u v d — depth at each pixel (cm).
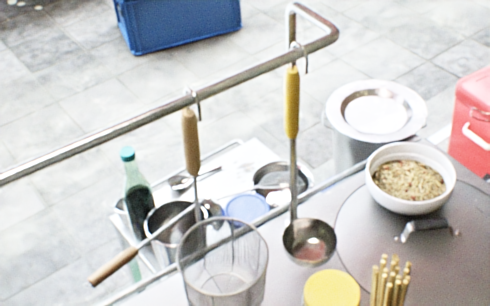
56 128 268.0
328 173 238.8
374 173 128.1
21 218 229.7
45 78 297.0
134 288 114.3
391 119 146.8
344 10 330.0
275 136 256.8
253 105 273.0
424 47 299.7
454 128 229.3
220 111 271.0
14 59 310.8
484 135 216.3
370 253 116.7
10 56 313.0
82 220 227.5
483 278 111.3
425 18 319.7
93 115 273.5
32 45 319.9
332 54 300.1
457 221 121.4
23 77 299.0
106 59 306.7
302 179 145.5
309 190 130.7
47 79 296.3
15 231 224.9
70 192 238.4
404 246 117.6
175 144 256.3
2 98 286.5
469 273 112.2
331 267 114.9
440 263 114.2
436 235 119.2
